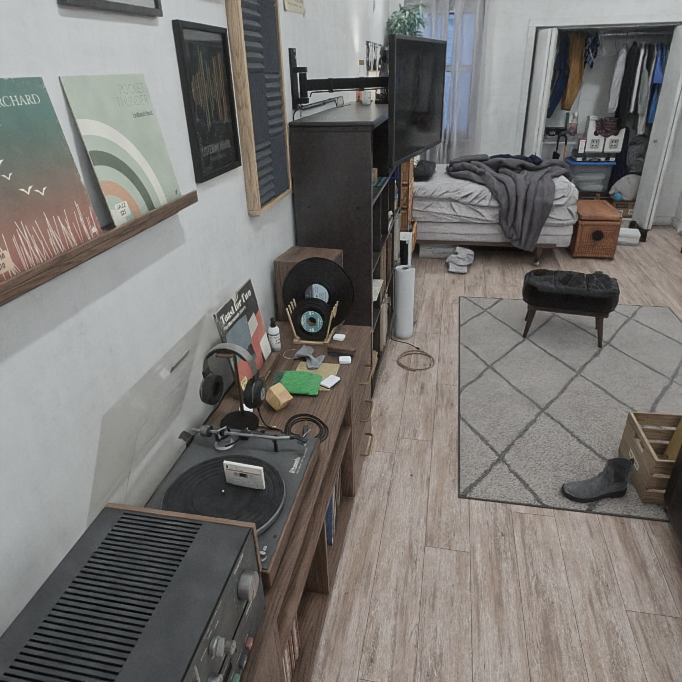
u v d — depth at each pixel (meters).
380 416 2.851
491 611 1.816
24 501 1.010
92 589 0.833
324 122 2.340
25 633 0.769
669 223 5.957
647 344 3.473
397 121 2.447
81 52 1.080
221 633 0.827
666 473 2.138
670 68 5.277
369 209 2.495
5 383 0.947
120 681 0.704
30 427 1.013
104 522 0.958
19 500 0.997
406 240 4.185
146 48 1.305
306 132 2.386
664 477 2.151
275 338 2.017
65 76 1.036
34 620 0.787
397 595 1.882
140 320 1.361
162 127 1.402
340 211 2.527
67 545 1.139
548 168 5.021
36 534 1.046
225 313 1.673
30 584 1.038
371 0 4.451
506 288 4.421
